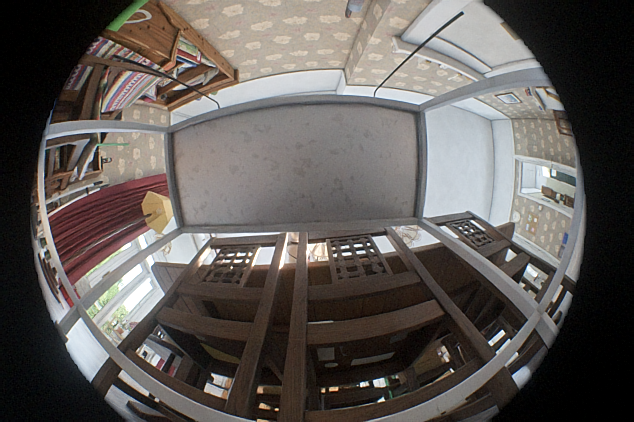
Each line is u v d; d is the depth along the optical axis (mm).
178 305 709
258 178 487
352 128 439
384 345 384
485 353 101
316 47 1089
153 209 1350
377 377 366
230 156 466
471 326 179
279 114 429
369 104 405
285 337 735
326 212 516
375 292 382
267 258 3158
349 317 676
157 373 127
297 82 1884
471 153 2404
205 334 277
